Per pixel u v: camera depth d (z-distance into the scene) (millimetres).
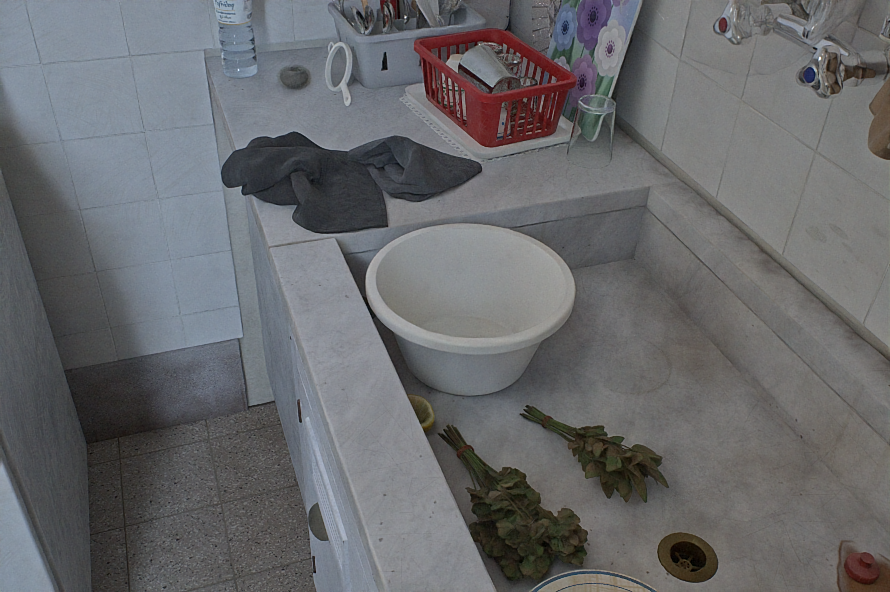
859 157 969
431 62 1393
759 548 924
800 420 1053
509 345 988
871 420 941
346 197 1221
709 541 929
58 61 1546
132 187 1732
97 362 1946
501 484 936
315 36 1680
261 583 1773
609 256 1345
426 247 1173
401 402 899
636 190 1284
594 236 1309
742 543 929
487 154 1319
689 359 1172
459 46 1634
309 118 1431
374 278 1075
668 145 1326
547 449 1029
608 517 950
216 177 1782
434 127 1421
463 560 745
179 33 1589
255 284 1977
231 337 2032
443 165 1283
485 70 1332
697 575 892
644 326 1226
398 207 1212
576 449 996
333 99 1495
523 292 1176
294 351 1237
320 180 1237
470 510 951
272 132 1385
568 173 1311
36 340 1541
